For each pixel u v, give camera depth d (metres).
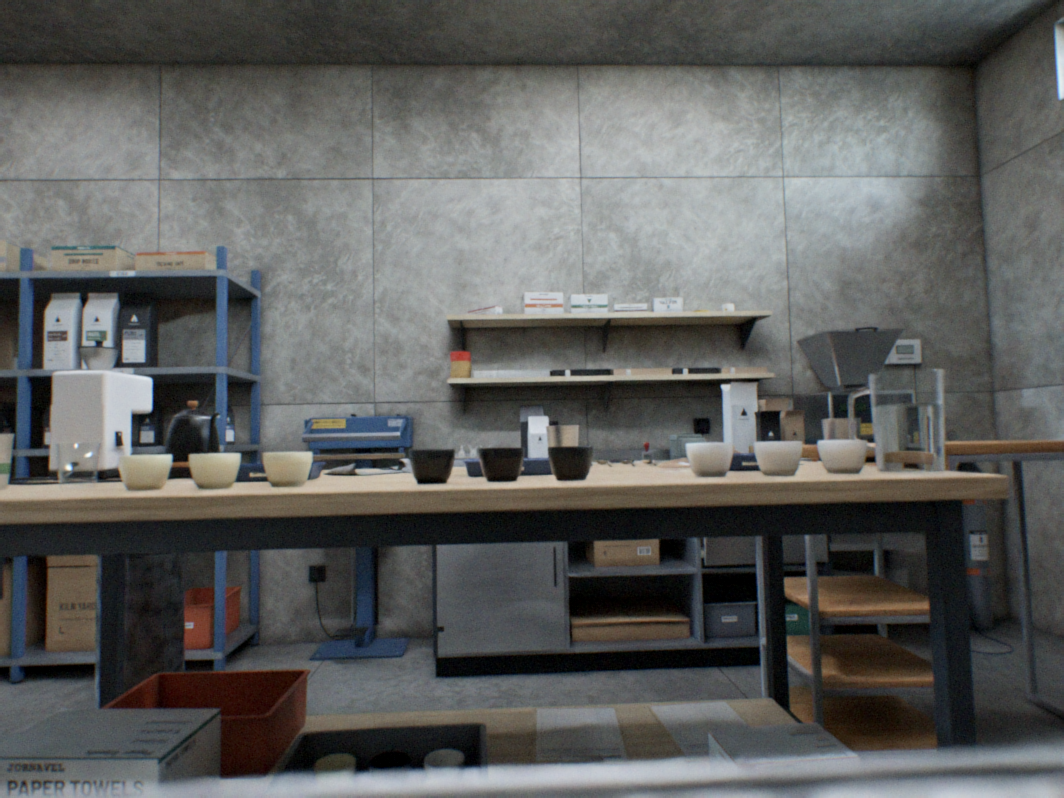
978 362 3.731
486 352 3.621
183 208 3.601
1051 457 2.117
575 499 1.101
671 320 3.529
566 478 1.218
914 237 3.759
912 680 2.085
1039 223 3.395
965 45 3.624
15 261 3.177
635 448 3.623
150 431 3.237
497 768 1.520
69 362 3.101
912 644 3.244
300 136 3.651
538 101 3.718
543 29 3.404
